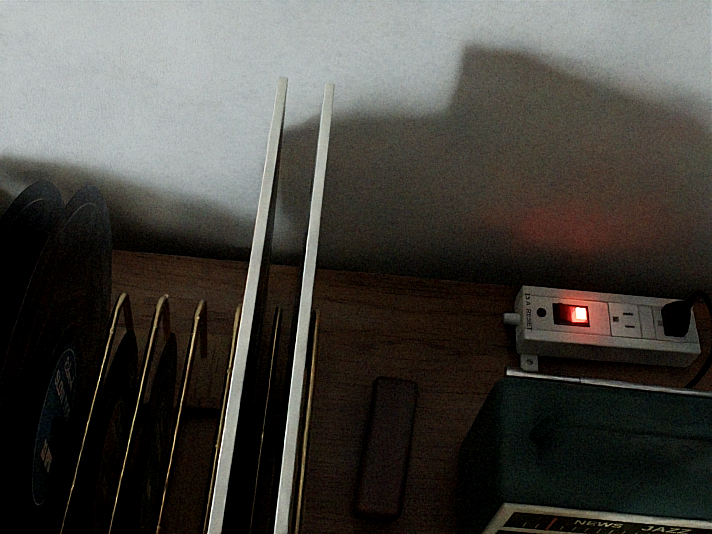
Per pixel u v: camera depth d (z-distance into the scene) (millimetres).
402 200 847
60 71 710
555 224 880
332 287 883
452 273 946
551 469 664
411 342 864
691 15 674
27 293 501
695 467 687
